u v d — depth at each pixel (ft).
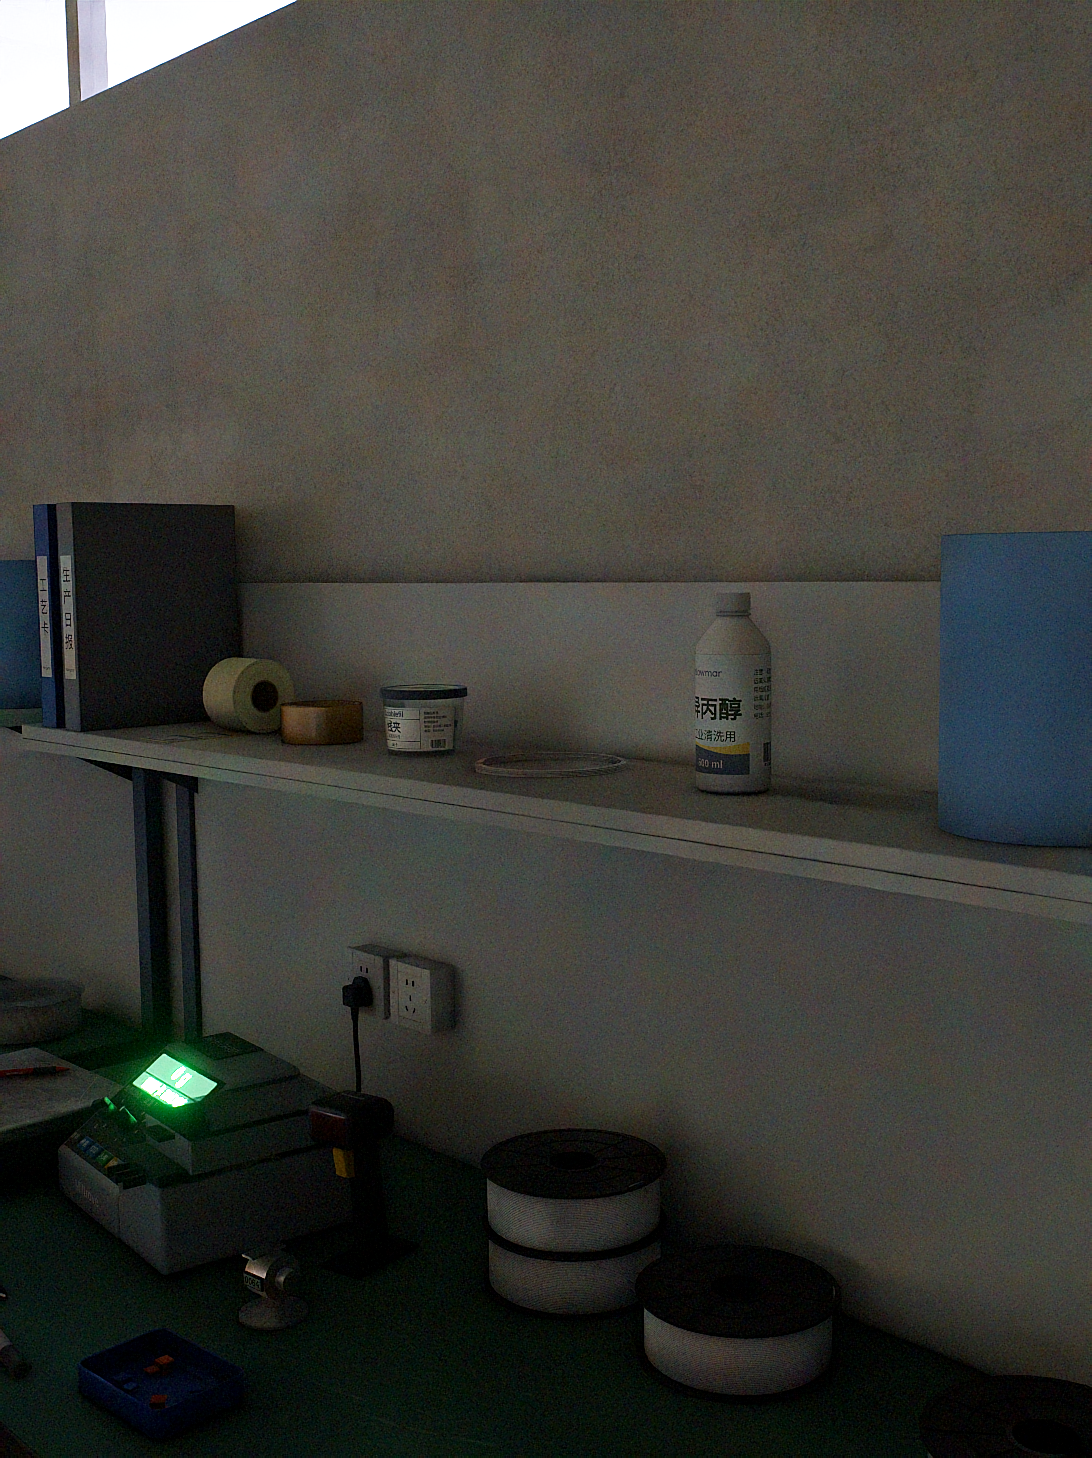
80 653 7.273
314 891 7.624
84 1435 4.735
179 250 8.212
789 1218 5.625
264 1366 5.132
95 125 8.740
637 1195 5.469
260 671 7.072
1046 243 4.718
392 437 7.049
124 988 9.092
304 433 7.532
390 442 7.062
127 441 8.750
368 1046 7.399
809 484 5.415
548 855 6.397
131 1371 5.085
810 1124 5.523
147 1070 6.688
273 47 7.476
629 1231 5.455
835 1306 5.017
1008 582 4.038
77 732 7.293
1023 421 4.817
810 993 5.479
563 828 4.967
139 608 7.465
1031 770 4.048
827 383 5.329
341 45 7.100
